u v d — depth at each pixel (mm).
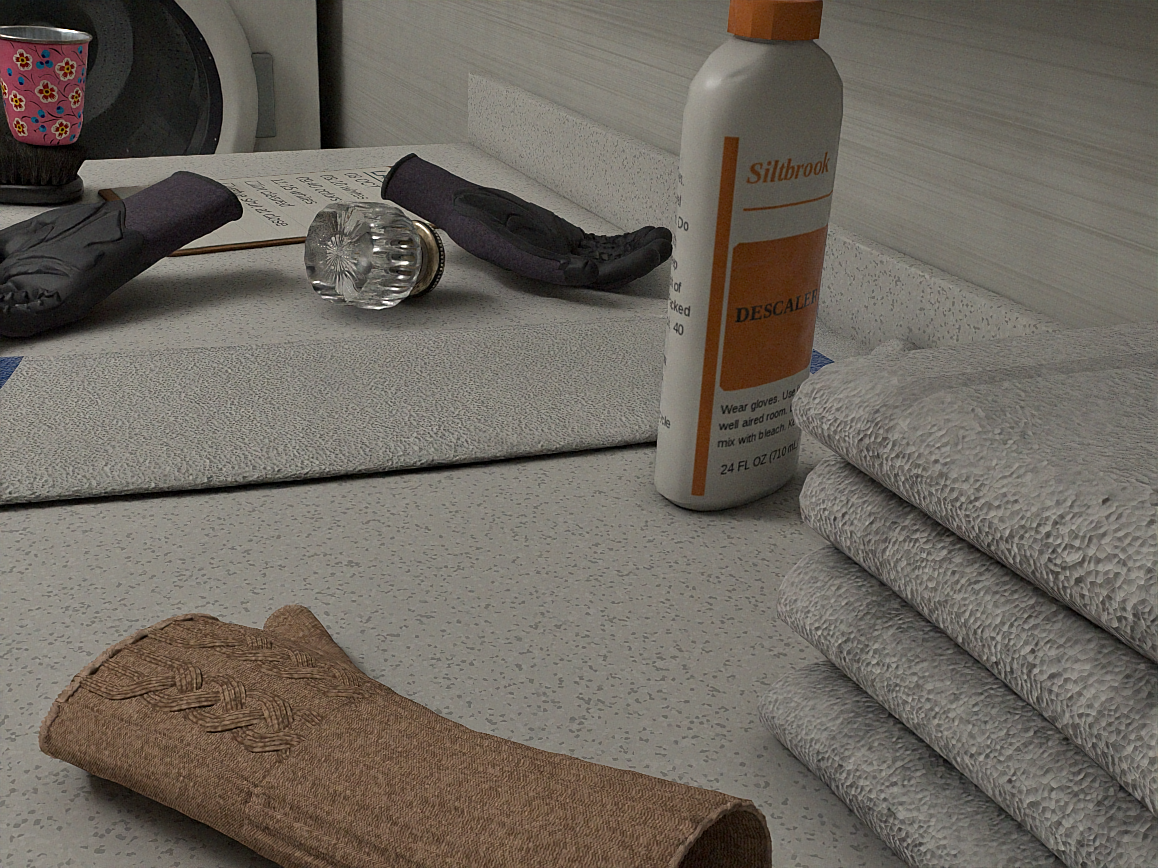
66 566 606
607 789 392
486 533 655
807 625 478
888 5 865
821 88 620
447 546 641
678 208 636
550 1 1322
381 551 633
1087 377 433
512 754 412
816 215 650
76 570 603
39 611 570
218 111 1900
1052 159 756
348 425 743
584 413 774
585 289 1027
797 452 718
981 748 406
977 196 815
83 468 677
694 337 646
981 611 397
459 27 1553
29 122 1144
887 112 881
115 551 621
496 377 821
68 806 458
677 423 669
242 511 664
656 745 506
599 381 824
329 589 599
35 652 542
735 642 575
